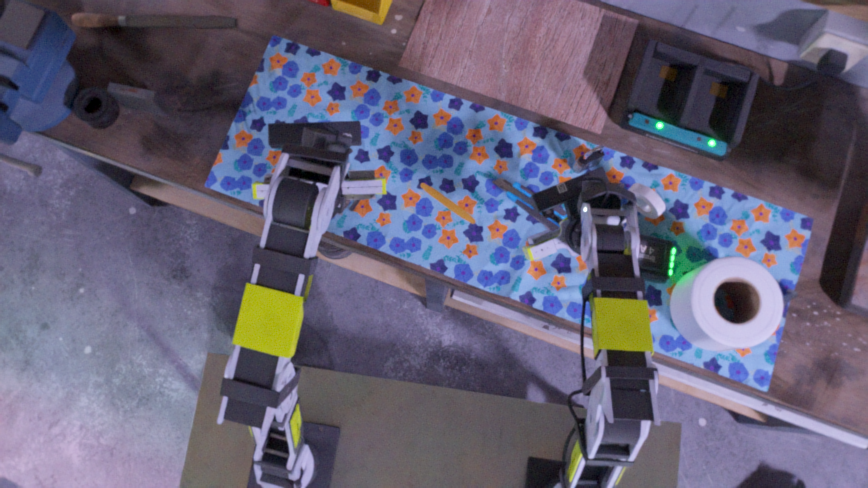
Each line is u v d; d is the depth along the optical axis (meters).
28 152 2.303
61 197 2.268
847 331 1.263
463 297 1.474
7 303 2.196
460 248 1.300
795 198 1.317
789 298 1.261
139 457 2.093
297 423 0.987
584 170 1.327
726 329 1.158
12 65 1.223
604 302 0.913
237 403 0.826
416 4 1.410
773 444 2.085
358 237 1.307
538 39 1.388
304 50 1.389
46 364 2.154
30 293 2.202
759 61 1.377
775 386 1.243
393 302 2.186
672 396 2.117
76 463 2.090
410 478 1.227
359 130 0.941
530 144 1.343
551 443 1.238
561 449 1.236
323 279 2.203
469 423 1.247
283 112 1.361
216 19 1.400
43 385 2.140
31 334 2.174
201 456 1.238
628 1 1.386
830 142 1.340
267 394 0.819
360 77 1.376
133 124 1.360
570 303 1.277
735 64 1.376
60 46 1.333
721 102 1.327
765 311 1.164
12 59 1.227
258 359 0.824
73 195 2.270
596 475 1.060
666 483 1.222
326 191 0.816
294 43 1.392
